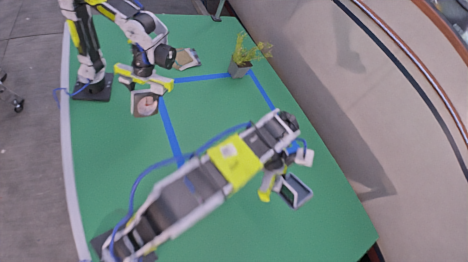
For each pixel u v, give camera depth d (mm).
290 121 483
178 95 923
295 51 1629
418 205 879
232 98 1010
